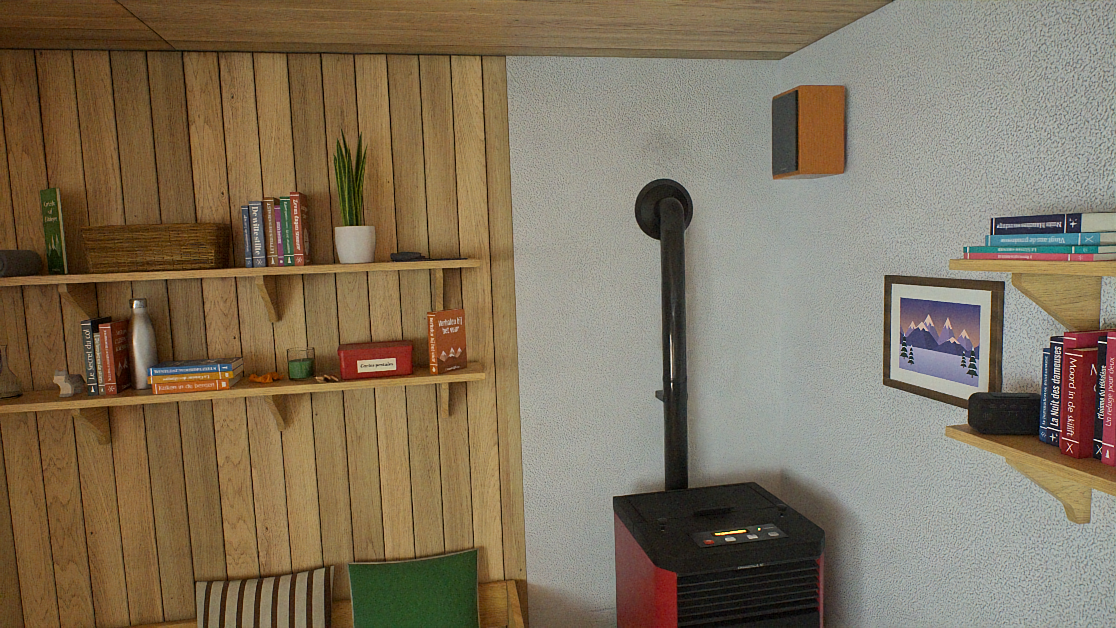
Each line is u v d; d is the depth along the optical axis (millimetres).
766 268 2454
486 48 2129
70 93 1994
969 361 1615
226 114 2078
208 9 1704
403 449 2271
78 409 1917
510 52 2182
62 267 1931
